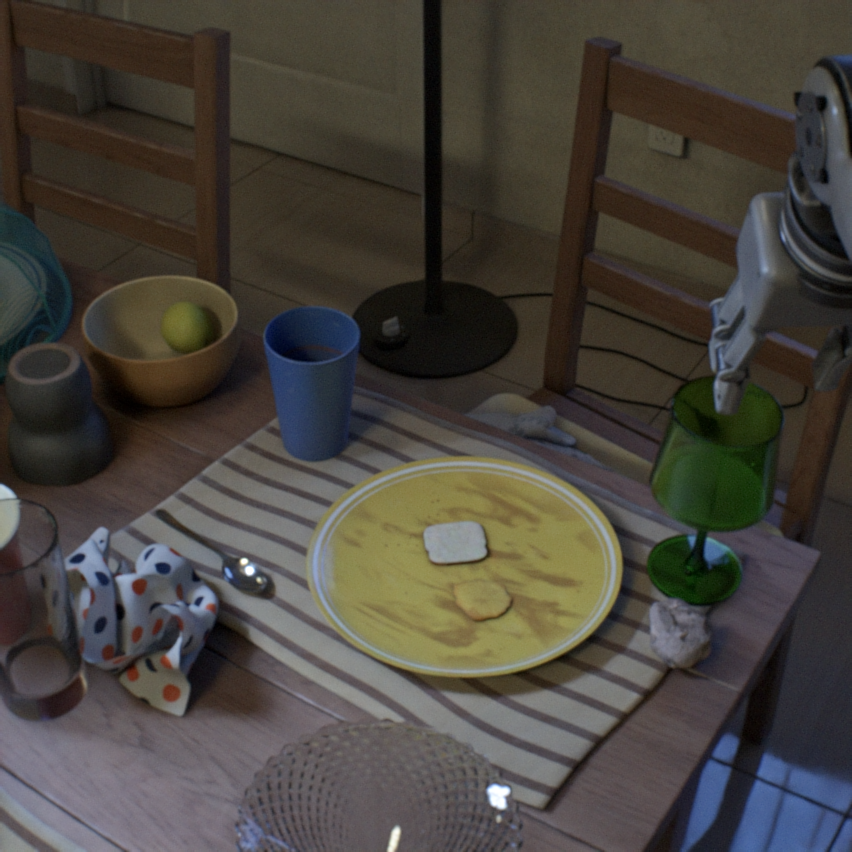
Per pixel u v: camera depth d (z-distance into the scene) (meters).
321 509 1.090
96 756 0.884
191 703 0.924
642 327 2.634
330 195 3.096
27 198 1.840
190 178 1.650
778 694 1.739
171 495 1.109
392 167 3.081
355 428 1.175
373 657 0.956
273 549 1.052
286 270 2.829
